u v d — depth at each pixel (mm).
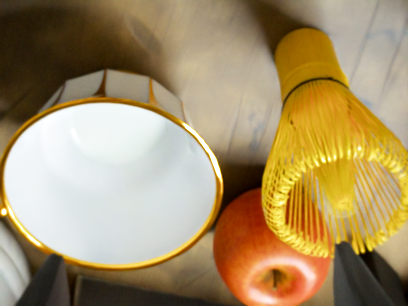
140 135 388
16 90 381
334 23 364
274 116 396
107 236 379
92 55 371
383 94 390
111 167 396
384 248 458
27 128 320
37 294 139
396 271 471
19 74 375
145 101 327
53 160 382
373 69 381
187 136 373
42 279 144
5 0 350
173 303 467
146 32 364
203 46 370
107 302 451
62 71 375
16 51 367
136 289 467
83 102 313
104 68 375
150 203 387
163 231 374
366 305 131
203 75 380
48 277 145
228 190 425
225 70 378
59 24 360
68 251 369
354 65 379
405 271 471
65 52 369
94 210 386
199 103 390
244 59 375
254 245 383
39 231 363
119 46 368
